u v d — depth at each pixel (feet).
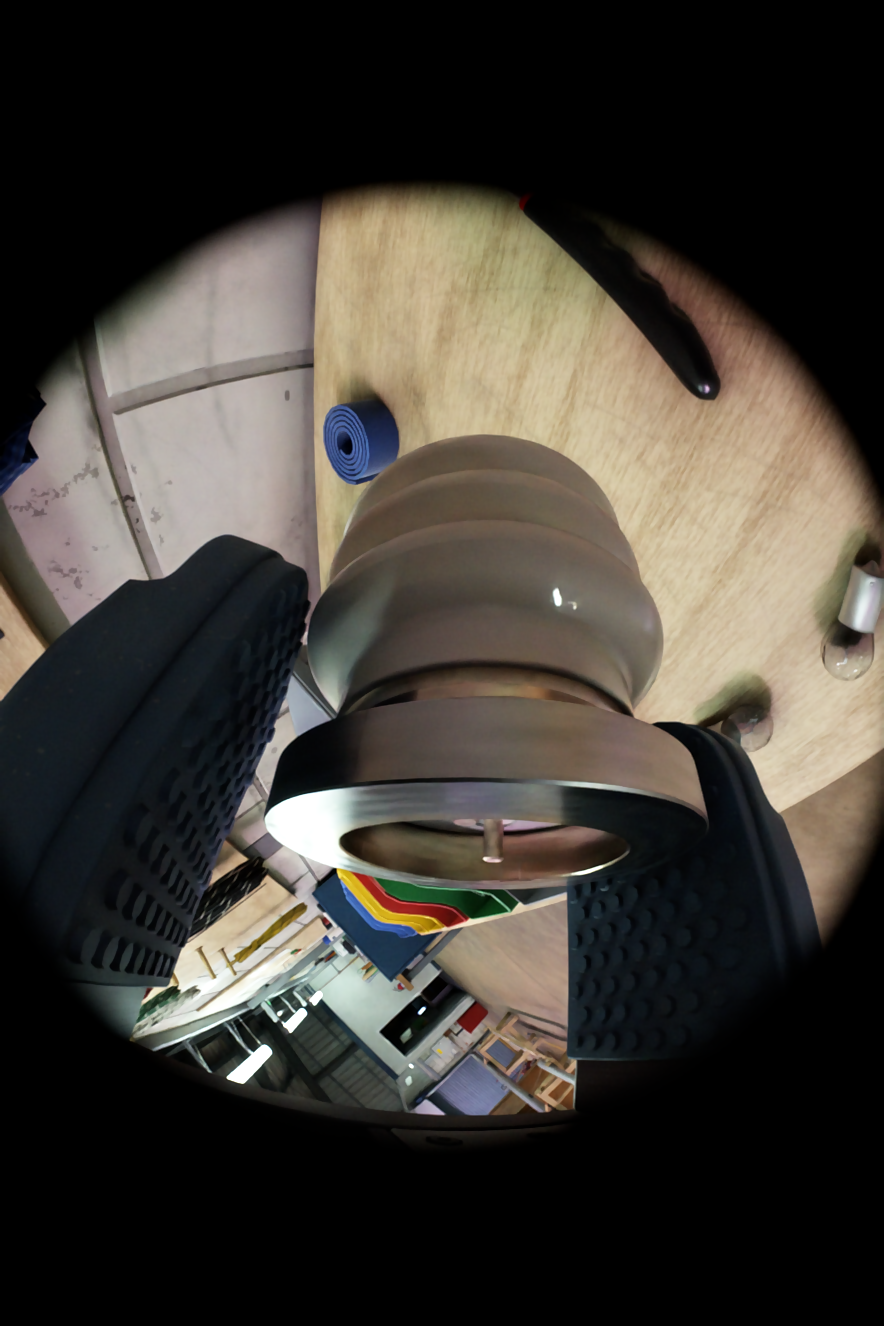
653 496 0.509
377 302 0.627
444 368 0.627
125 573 0.911
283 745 2.114
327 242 0.598
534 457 0.189
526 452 0.188
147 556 0.944
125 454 0.727
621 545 0.179
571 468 0.193
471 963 16.393
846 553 0.344
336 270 0.633
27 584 0.702
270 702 0.187
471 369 0.595
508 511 0.164
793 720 0.492
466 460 0.190
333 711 0.779
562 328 0.457
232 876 2.168
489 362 0.566
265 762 2.084
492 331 0.528
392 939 4.732
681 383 0.397
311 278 0.723
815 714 0.459
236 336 0.719
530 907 1.585
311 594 1.536
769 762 0.551
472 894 1.584
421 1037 23.204
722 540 0.467
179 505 0.916
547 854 0.195
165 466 0.819
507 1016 17.835
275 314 0.740
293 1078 26.439
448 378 0.635
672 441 0.448
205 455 0.880
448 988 28.684
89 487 0.703
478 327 0.539
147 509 0.853
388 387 0.737
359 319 0.679
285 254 0.636
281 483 1.110
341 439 0.819
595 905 0.191
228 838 2.321
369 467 0.796
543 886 0.208
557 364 0.496
